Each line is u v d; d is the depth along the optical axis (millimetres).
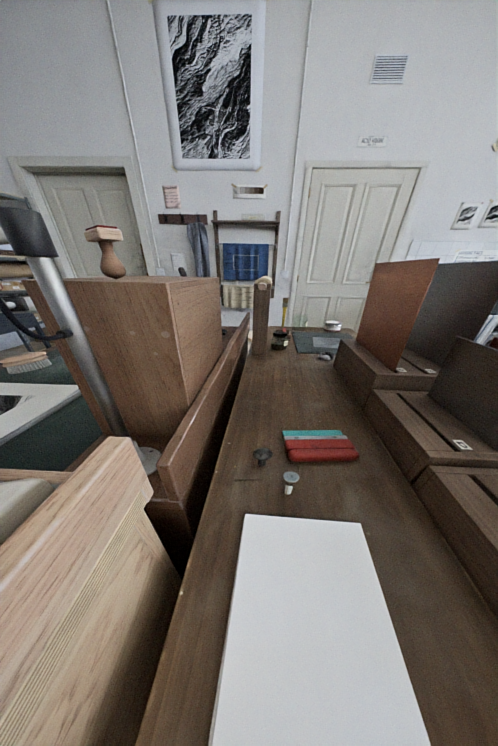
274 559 279
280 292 2910
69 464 433
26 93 2021
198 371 493
